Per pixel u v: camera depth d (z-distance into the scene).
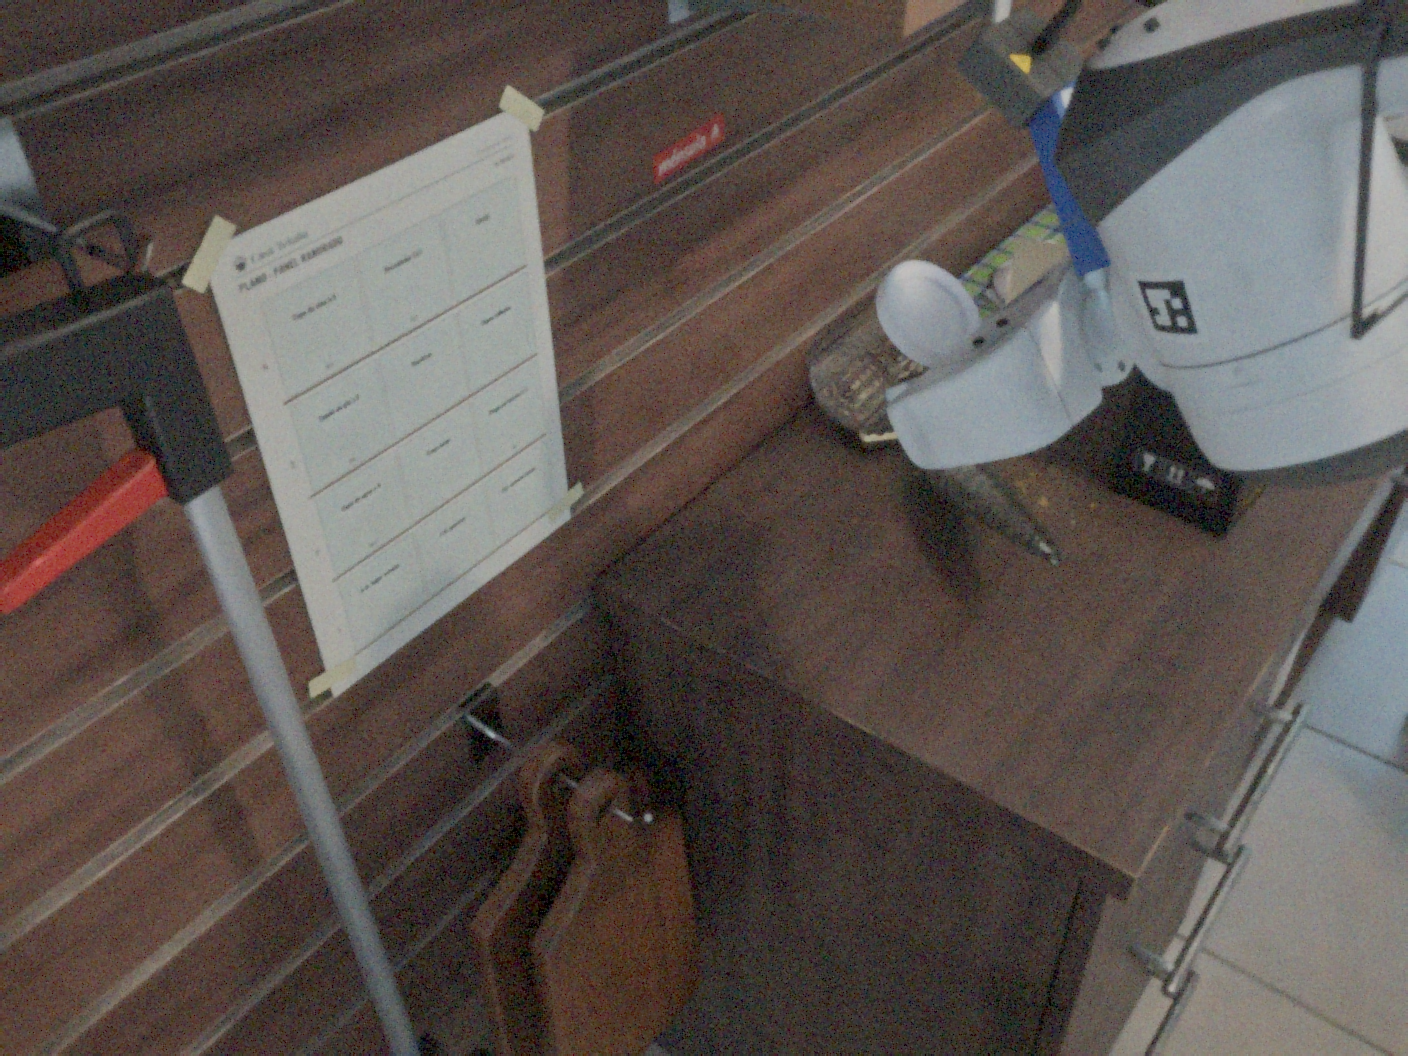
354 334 0.685
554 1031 0.937
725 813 1.054
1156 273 0.456
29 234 0.526
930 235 1.219
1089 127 0.445
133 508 0.538
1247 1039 1.405
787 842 1.017
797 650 0.908
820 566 0.974
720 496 1.040
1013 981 0.925
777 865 1.046
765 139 0.936
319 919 0.864
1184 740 0.842
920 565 0.973
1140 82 0.429
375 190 0.659
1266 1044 1.400
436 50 0.658
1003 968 0.924
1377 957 1.477
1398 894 1.538
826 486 1.047
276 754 0.767
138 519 0.624
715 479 1.059
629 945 0.978
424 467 0.769
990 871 0.874
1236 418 0.466
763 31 0.873
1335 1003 1.435
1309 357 0.441
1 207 0.512
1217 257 0.438
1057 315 0.605
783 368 1.078
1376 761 1.687
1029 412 0.588
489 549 0.850
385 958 0.828
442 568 0.819
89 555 0.611
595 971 0.949
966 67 0.590
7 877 0.647
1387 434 0.448
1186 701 0.867
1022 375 0.585
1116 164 0.440
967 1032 0.999
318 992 0.895
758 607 0.941
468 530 0.825
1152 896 1.034
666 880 0.989
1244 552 0.979
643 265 0.867
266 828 0.785
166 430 0.531
